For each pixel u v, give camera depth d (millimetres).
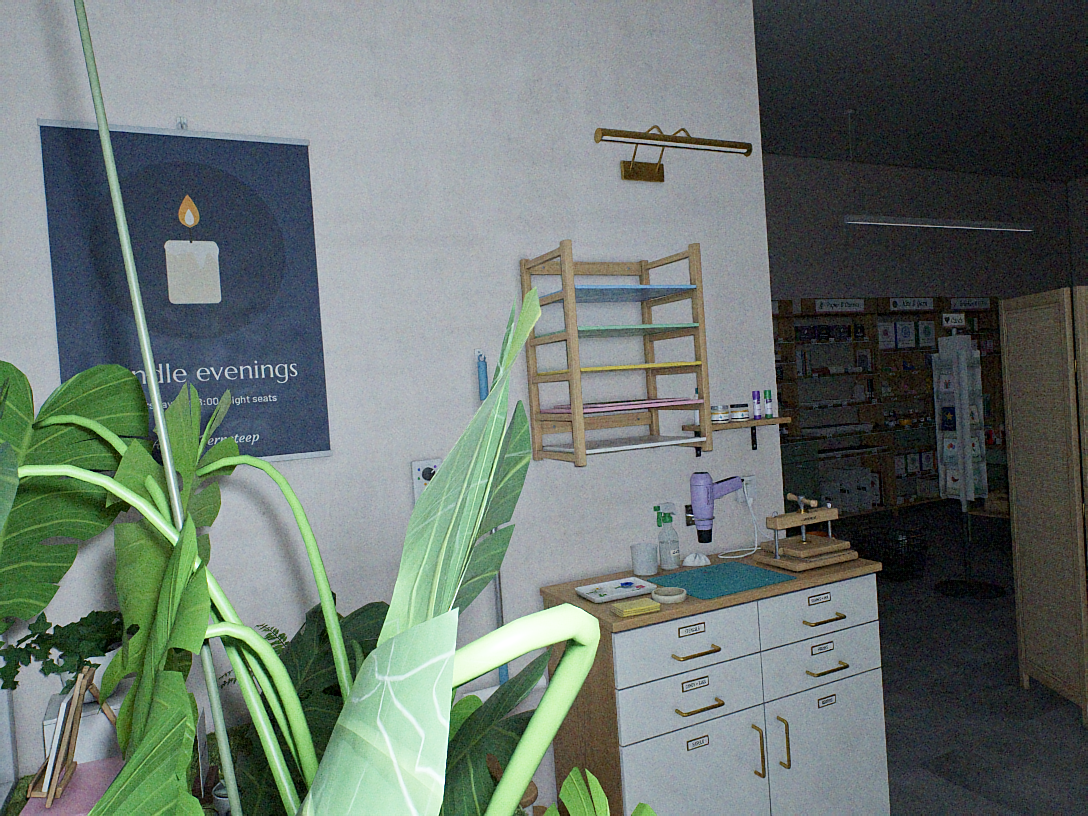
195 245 1868
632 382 2437
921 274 8122
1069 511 2954
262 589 1948
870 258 7794
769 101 5859
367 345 2071
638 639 1930
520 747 250
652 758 1944
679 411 2515
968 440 4674
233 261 1905
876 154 7518
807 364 7061
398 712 63
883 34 4818
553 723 231
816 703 2188
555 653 2224
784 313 7009
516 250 2267
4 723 1672
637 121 2457
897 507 7356
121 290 1798
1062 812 2408
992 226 6925
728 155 2616
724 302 2601
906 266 8023
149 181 1825
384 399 2090
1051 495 3057
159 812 301
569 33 2352
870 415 7543
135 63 1837
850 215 6154
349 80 2058
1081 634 2921
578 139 2362
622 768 1914
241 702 1923
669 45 2514
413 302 2128
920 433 7481
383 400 2089
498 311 2239
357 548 2053
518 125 2274
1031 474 3179
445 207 2172
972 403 4750
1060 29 4925
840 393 7580
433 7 2163
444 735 53
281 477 635
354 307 2057
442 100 2172
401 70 2121
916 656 3780
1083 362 2863
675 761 1975
